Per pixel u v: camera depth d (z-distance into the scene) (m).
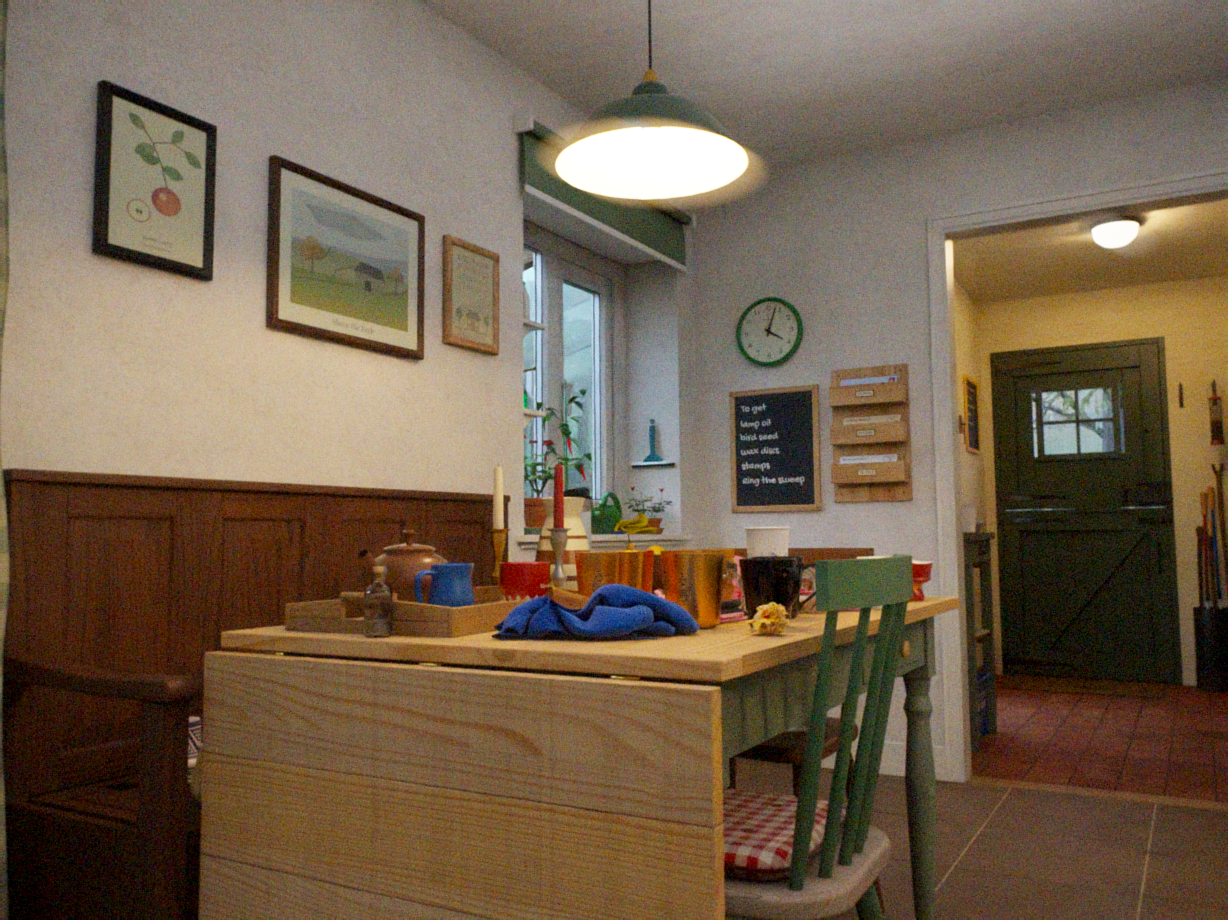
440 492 2.712
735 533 4.127
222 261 2.202
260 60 2.321
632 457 4.221
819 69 3.263
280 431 2.320
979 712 4.312
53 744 1.784
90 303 1.932
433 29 2.871
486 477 2.985
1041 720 4.808
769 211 4.142
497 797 1.246
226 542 2.130
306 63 2.444
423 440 2.749
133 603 1.932
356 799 1.362
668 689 1.138
